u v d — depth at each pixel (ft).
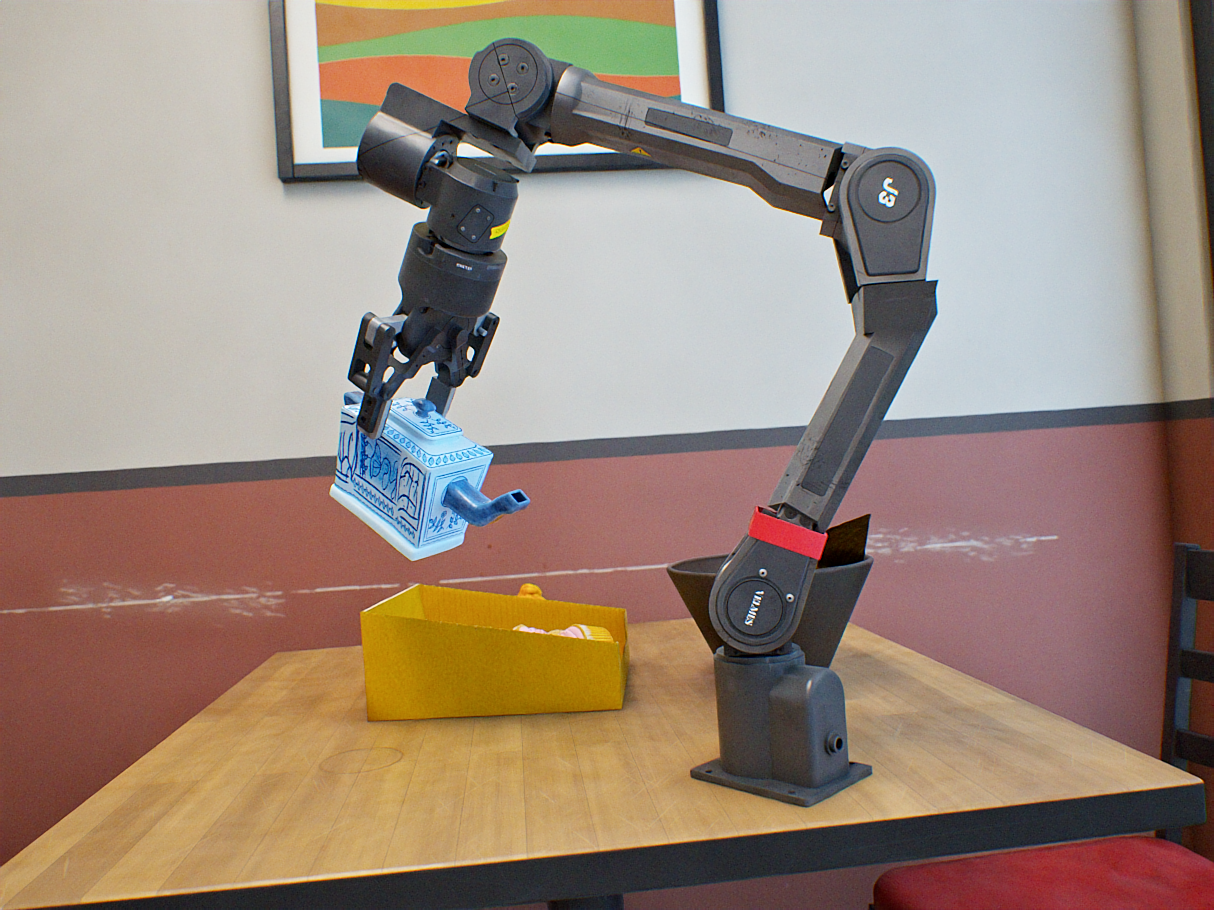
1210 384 4.548
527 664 2.819
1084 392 4.830
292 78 4.424
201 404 4.398
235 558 4.401
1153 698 4.839
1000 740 2.270
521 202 4.561
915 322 2.027
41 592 4.312
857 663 3.194
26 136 4.340
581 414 4.572
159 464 4.374
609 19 4.578
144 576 4.359
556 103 2.156
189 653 4.373
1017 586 4.776
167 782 2.373
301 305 4.450
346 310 4.471
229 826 2.034
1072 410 4.822
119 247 4.373
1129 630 4.832
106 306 4.363
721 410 4.641
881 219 1.987
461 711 2.831
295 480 4.434
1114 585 4.828
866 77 4.744
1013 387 4.792
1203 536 4.647
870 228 1.991
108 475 4.351
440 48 4.495
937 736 2.337
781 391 4.672
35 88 4.347
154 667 4.356
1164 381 4.856
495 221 2.236
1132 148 4.880
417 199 2.269
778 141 2.081
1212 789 4.686
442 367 2.600
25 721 4.295
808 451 2.077
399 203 4.504
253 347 4.425
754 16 4.692
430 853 1.821
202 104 4.421
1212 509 4.574
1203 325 4.554
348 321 4.471
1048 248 4.824
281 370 4.436
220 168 4.424
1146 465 4.857
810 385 4.687
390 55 4.471
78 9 4.372
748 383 4.656
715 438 4.635
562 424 4.562
